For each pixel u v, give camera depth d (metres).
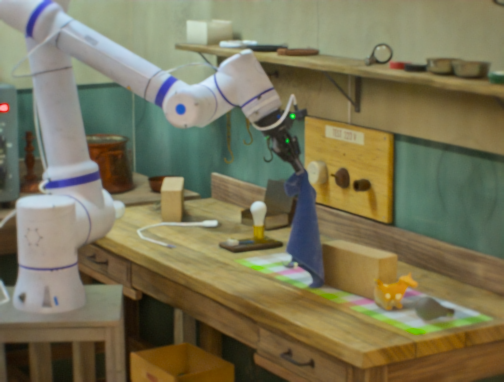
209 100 3.328
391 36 3.688
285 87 4.209
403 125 3.684
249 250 3.857
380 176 3.765
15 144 4.450
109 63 3.346
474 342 3.070
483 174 3.402
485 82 3.176
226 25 4.378
